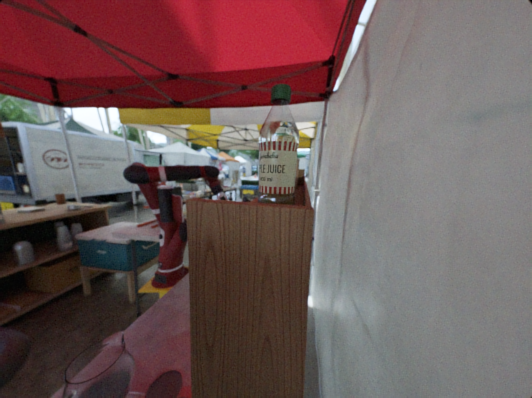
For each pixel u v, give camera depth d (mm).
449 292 243
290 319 202
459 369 231
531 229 167
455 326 236
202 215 203
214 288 218
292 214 179
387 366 388
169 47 1569
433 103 256
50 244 1972
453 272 237
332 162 1180
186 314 673
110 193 4509
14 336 112
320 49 1453
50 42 1695
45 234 2060
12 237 1845
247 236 195
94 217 2127
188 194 3999
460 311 229
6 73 1831
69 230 2246
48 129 3484
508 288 183
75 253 1985
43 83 2079
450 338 243
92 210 1935
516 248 177
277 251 190
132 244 1497
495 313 194
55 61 1906
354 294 580
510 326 180
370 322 461
